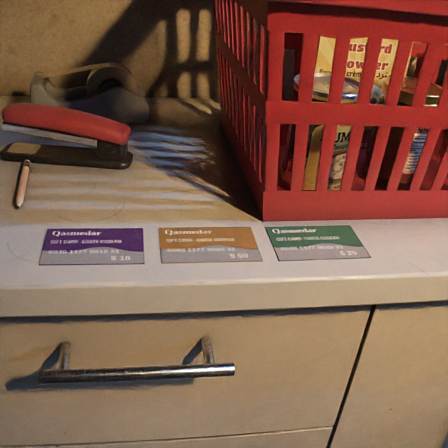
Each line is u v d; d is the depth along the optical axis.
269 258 0.461
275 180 0.483
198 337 0.492
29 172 0.560
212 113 0.752
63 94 0.698
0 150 0.601
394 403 0.595
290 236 0.492
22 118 0.552
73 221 0.486
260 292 0.441
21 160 0.576
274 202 0.499
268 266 0.451
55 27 0.722
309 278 0.442
